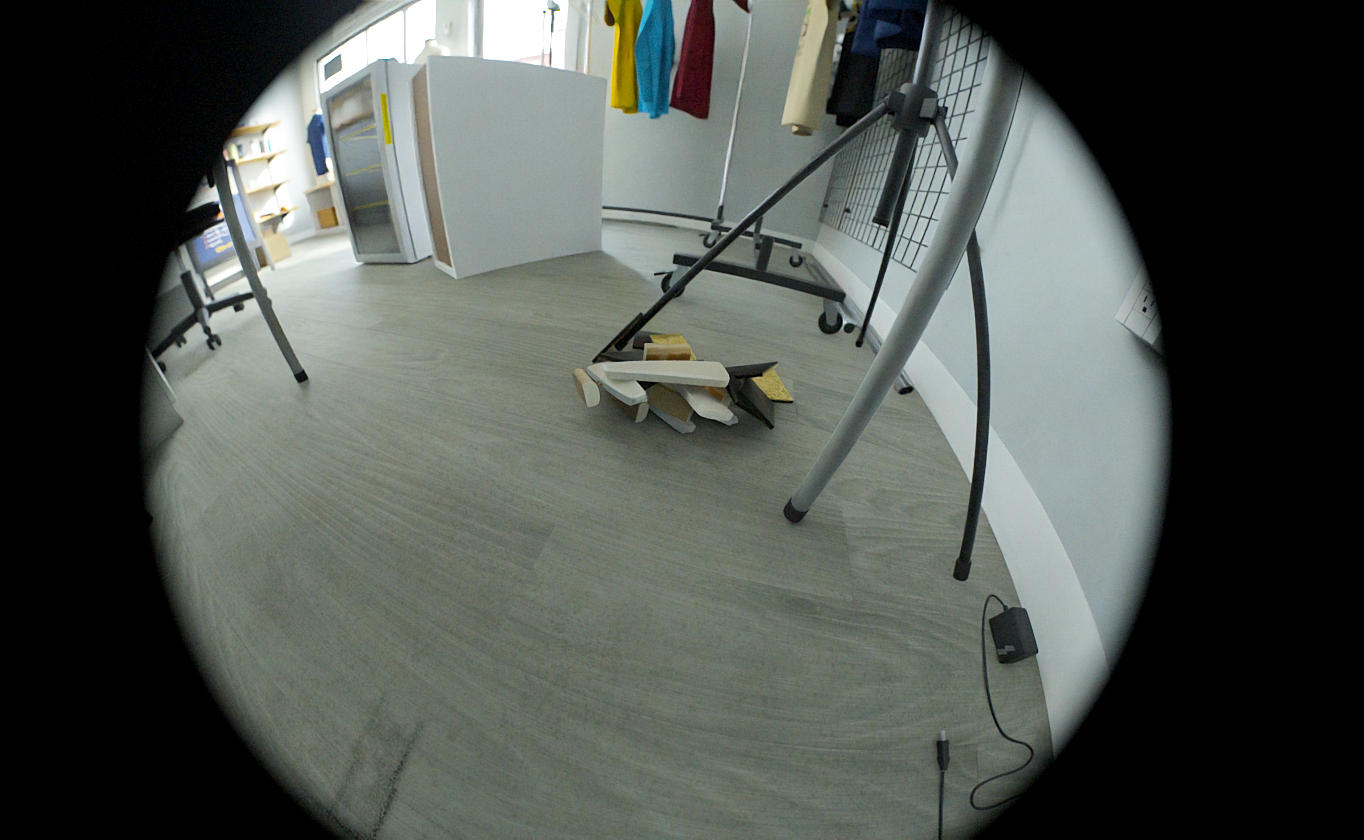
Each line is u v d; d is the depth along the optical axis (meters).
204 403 0.400
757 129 1.636
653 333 0.704
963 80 0.418
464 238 0.907
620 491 0.393
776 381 0.608
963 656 0.244
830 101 0.894
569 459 0.423
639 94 1.355
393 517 0.321
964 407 0.509
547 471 0.404
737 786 0.177
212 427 0.358
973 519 0.289
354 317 0.726
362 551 0.283
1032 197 0.316
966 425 0.495
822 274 1.452
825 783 0.173
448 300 0.817
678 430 0.478
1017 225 0.367
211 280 1.081
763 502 0.399
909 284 0.785
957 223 0.145
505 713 0.205
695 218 1.798
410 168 0.926
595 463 0.422
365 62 1.488
